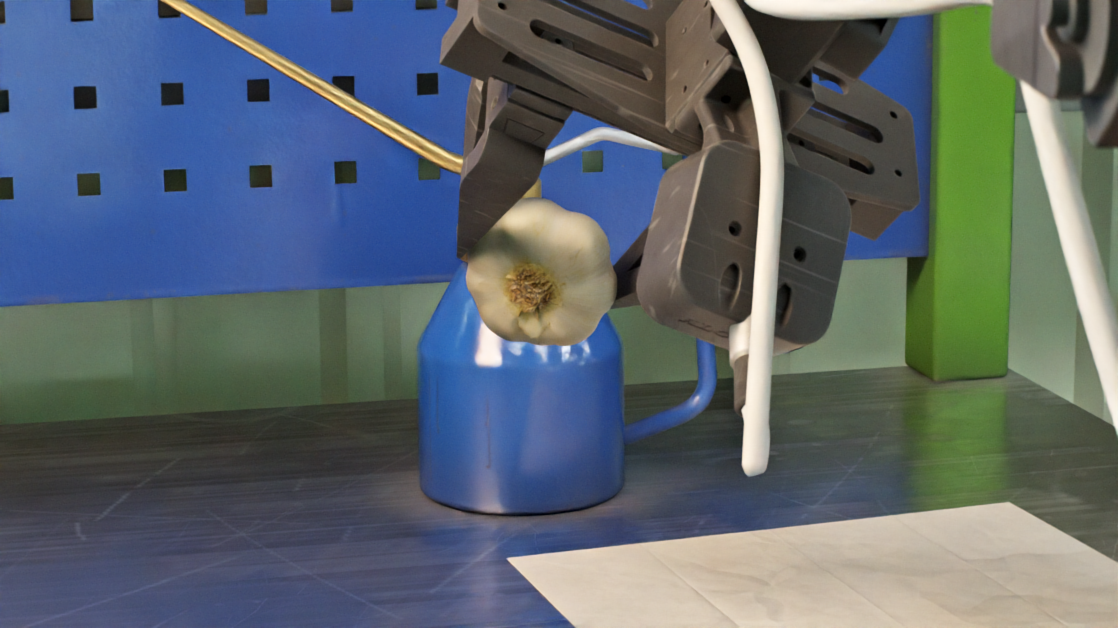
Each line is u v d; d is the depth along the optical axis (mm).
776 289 615
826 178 640
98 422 1088
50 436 1064
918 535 910
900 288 1378
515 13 679
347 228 1076
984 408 1099
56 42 1030
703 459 1019
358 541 911
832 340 1375
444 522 934
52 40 1030
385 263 1083
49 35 1029
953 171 1127
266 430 1072
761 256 616
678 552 893
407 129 939
